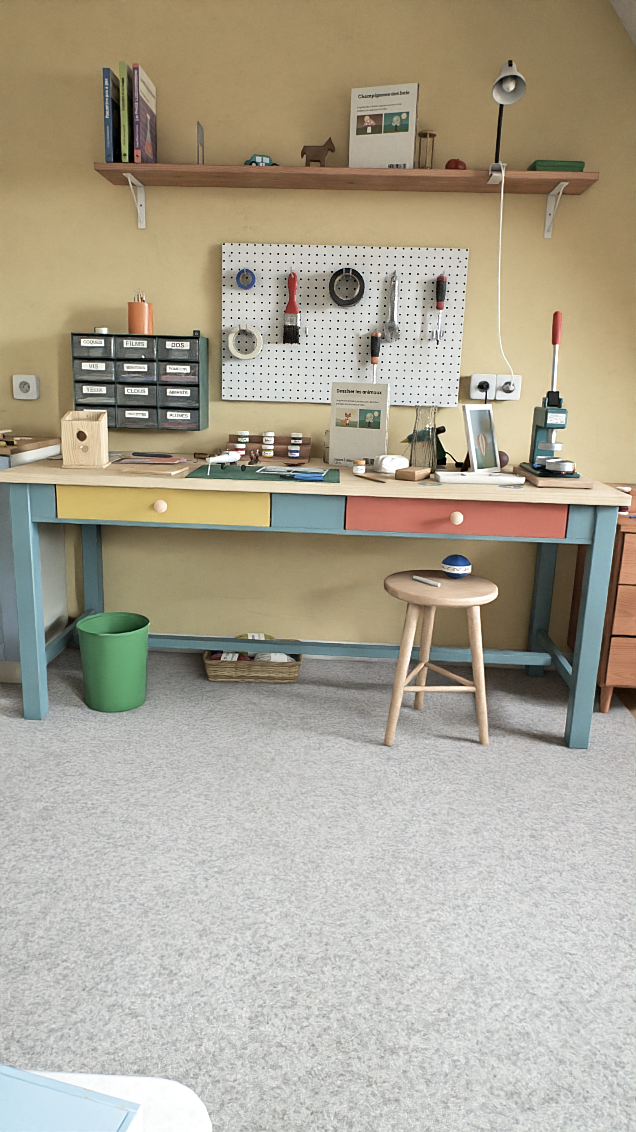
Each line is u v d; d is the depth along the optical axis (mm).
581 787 2021
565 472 2146
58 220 2563
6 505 2374
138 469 2181
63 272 2602
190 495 2118
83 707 2403
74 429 2199
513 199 2474
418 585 2165
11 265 2605
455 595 2077
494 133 2431
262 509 2117
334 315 2566
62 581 2821
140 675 2393
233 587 2836
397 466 2332
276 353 2605
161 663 2782
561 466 2151
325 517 2115
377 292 2541
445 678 2727
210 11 2392
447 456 2681
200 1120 578
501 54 2378
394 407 2651
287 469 2264
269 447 2545
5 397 2713
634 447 2640
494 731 2327
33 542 2185
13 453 2352
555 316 2275
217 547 2803
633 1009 1308
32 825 1778
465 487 2086
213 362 2647
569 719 2236
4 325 2654
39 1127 496
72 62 2447
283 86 2431
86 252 2582
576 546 2733
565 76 2383
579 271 2515
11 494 2140
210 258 2566
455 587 2156
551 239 2496
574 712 2207
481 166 2456
